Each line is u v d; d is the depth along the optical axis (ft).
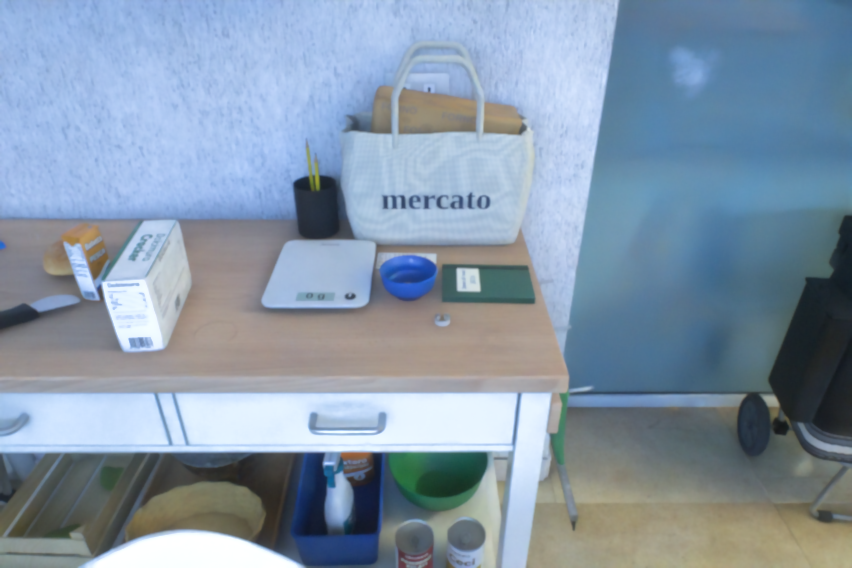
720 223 5.217
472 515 4.321
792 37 4.422
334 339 2.900
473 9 3.414
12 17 3.418
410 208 3.560
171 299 2.946
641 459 5.666
